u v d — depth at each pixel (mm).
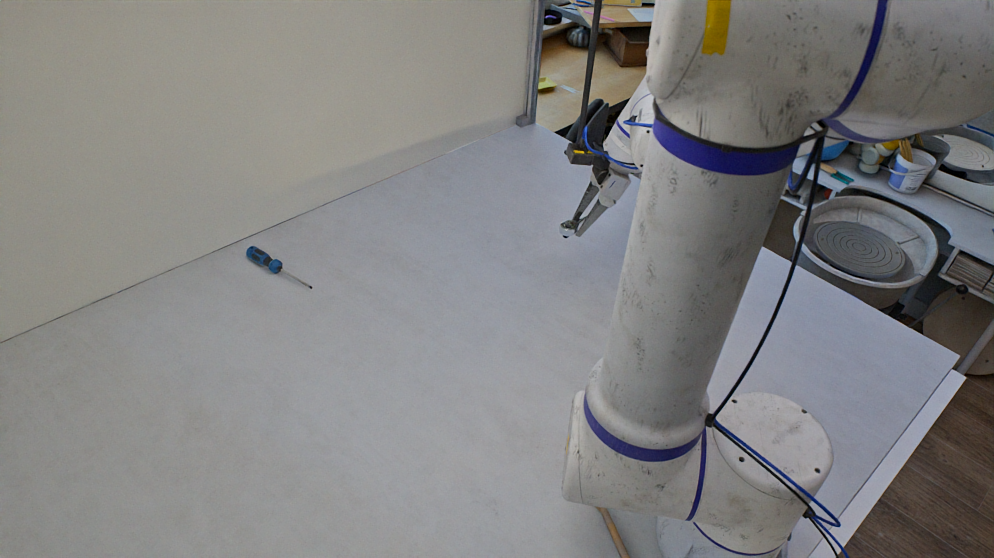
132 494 1087
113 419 1195
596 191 1341
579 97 2587
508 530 1067
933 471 2241
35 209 1237
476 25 1745
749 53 494
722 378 1323
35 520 1045
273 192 1584
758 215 600
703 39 493
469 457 1166
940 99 495
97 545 1020
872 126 584
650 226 644
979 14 464
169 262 1489
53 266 1315
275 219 1628
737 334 1416
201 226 1498
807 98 516
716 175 568
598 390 847
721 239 610
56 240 1293
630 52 2784
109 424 1187
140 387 1251
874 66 485
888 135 596
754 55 494
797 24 479
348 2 1460
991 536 2067
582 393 946
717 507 875
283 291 1462
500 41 1834
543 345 1372
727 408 908
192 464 1134
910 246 2386
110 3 1148
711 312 675
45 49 1117
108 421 1191
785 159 567
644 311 700
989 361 2509
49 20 1099
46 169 1215
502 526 1072
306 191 1648
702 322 683
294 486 1111
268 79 1426
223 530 1048
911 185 2473
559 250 1605
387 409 1236
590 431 866
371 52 1568
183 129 1355
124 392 1241
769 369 1345
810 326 1442
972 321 2535
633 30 2871
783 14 478
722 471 864
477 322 1414
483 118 1947
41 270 1303
